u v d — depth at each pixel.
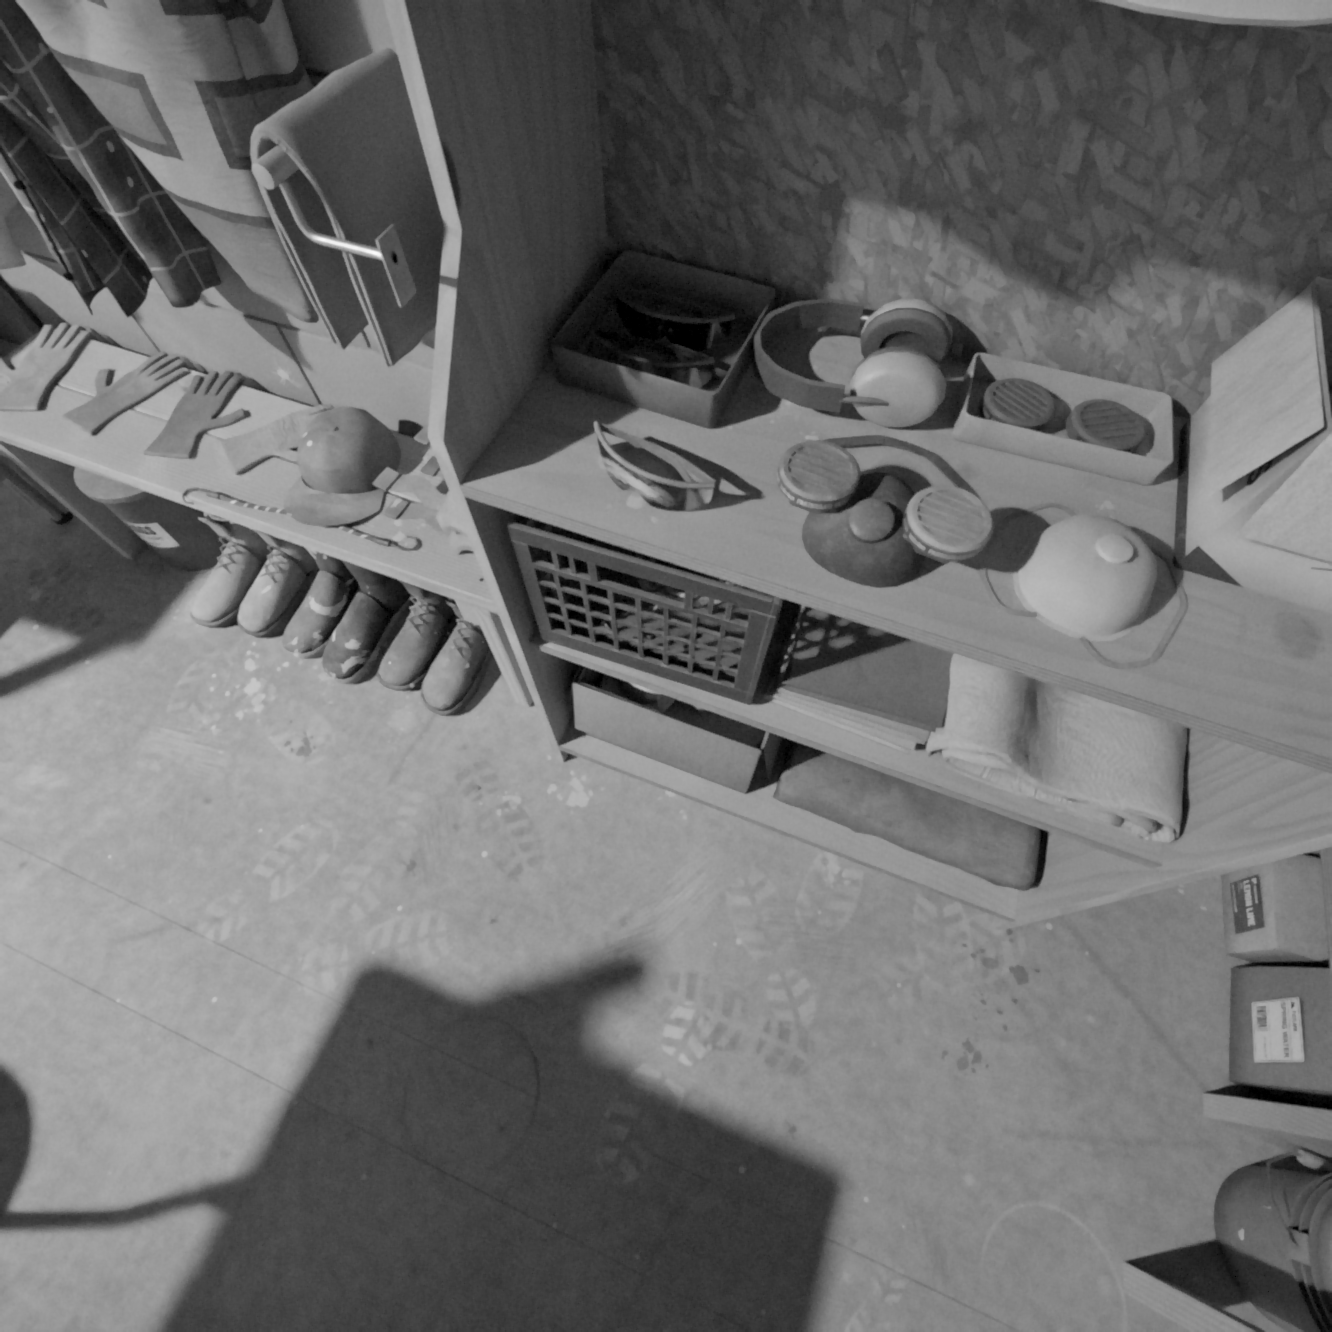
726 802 1.308
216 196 0.795
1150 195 0.599
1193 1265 1.055
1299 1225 0.929
